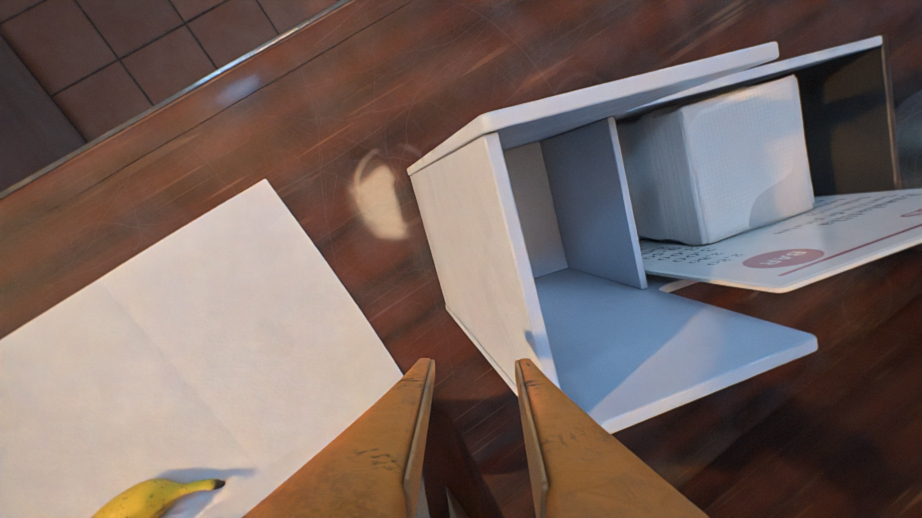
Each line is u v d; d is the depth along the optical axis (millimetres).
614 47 388
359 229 359
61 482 332
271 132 337
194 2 1222
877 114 317
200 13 1228
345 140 349
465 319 298
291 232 347
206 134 328
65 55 1173
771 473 418
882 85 309
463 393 395
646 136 326
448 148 198
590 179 310
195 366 342
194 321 339
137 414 338
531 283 156
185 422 346
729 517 405
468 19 359
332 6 338
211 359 344
